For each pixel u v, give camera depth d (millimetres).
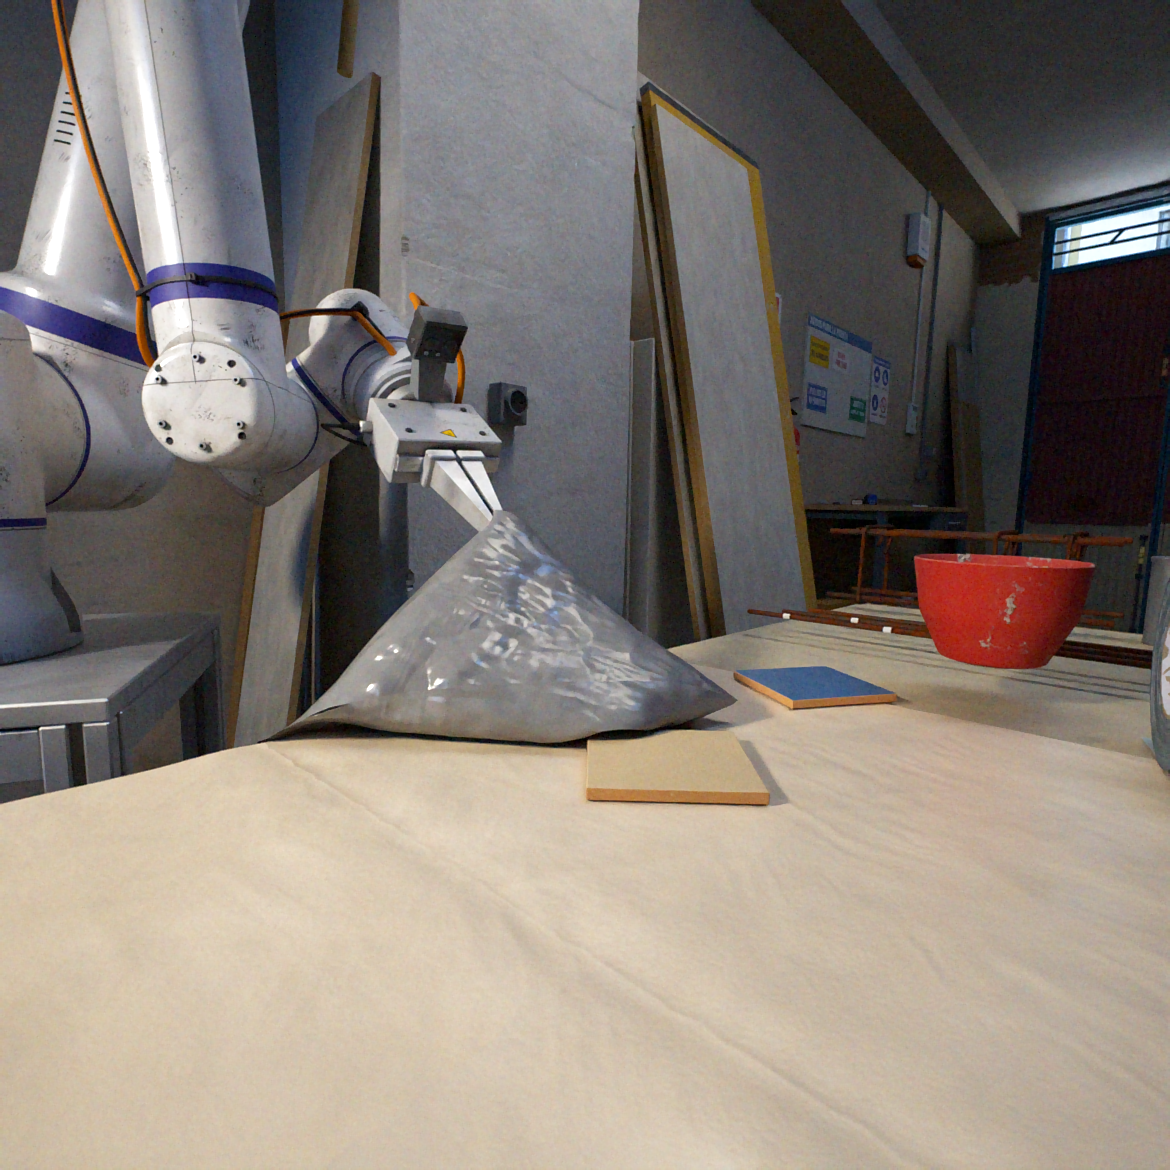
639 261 2215
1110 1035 211
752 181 1866
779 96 2726
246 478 698
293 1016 213
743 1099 184
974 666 715
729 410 1614
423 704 441
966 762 439
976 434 4775
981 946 253
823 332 3190
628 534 1655
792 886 292
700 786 371
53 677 500
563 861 307
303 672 1504
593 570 1521
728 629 1512
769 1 2517
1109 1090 191
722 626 1511
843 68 2893
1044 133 3612
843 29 2657
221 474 692
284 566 1161
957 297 4590
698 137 1641
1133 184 4153
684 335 1519
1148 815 367
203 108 528
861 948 251
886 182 3562
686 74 2292
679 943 250
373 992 224
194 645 682
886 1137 175
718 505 1535
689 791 366
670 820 350
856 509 2849
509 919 264
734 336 1667
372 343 662
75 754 454
